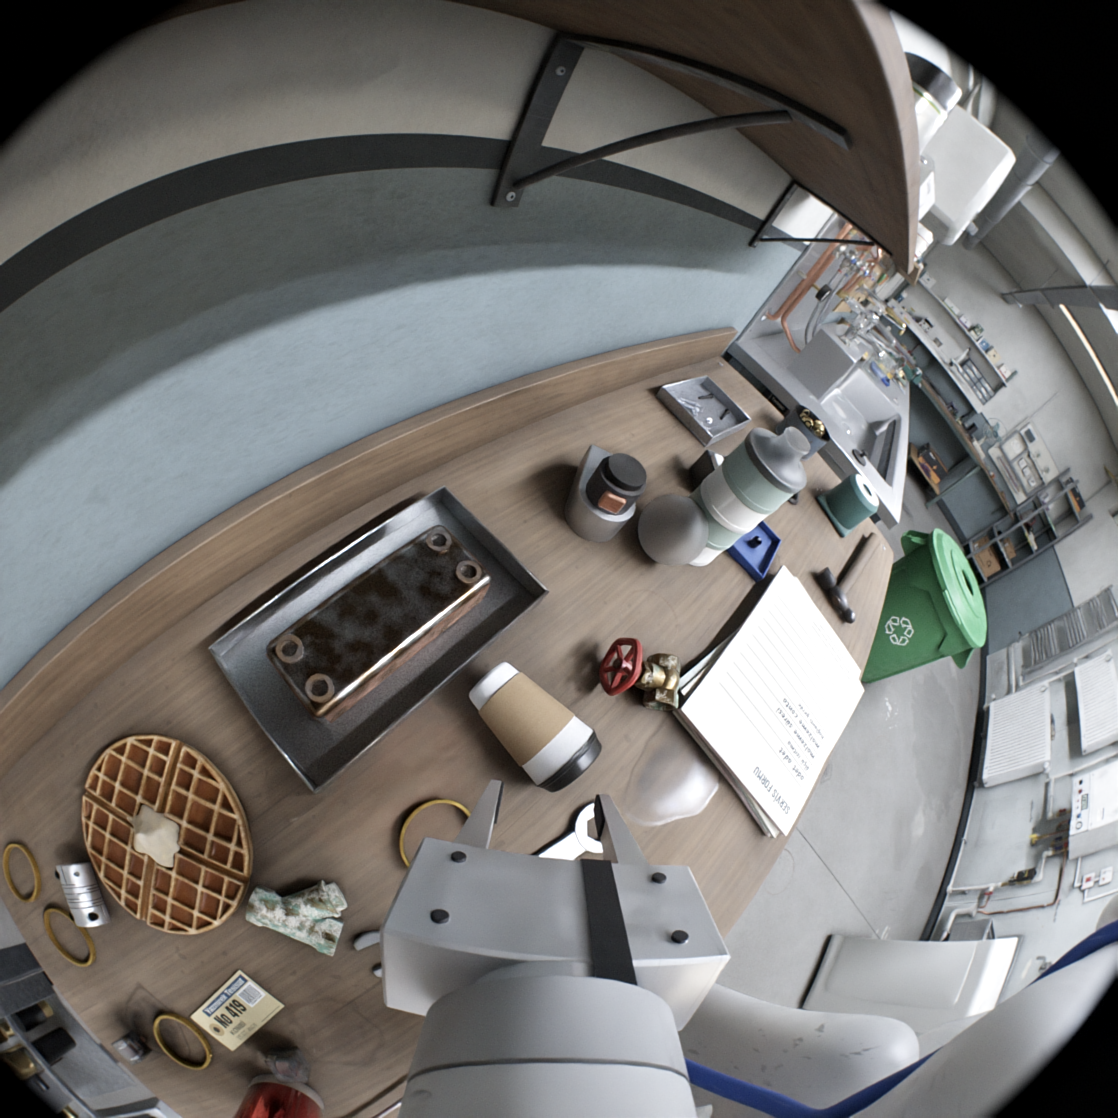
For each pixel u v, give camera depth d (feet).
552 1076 0.167
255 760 0.987
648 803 1.259
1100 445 4.165
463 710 1.222
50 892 0.520
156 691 0.950
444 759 1.150
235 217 0.399
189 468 0.776
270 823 0.932
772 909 3.982
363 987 0.804
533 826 1.139
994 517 9.697
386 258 0.703
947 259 6.096
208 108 0.174
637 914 0.404
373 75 0.277
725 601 1.687
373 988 0.811
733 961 3.588
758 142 0.716
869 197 0.481
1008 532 8.673
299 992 0.737
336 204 0.509
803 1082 0.216
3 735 0.548
